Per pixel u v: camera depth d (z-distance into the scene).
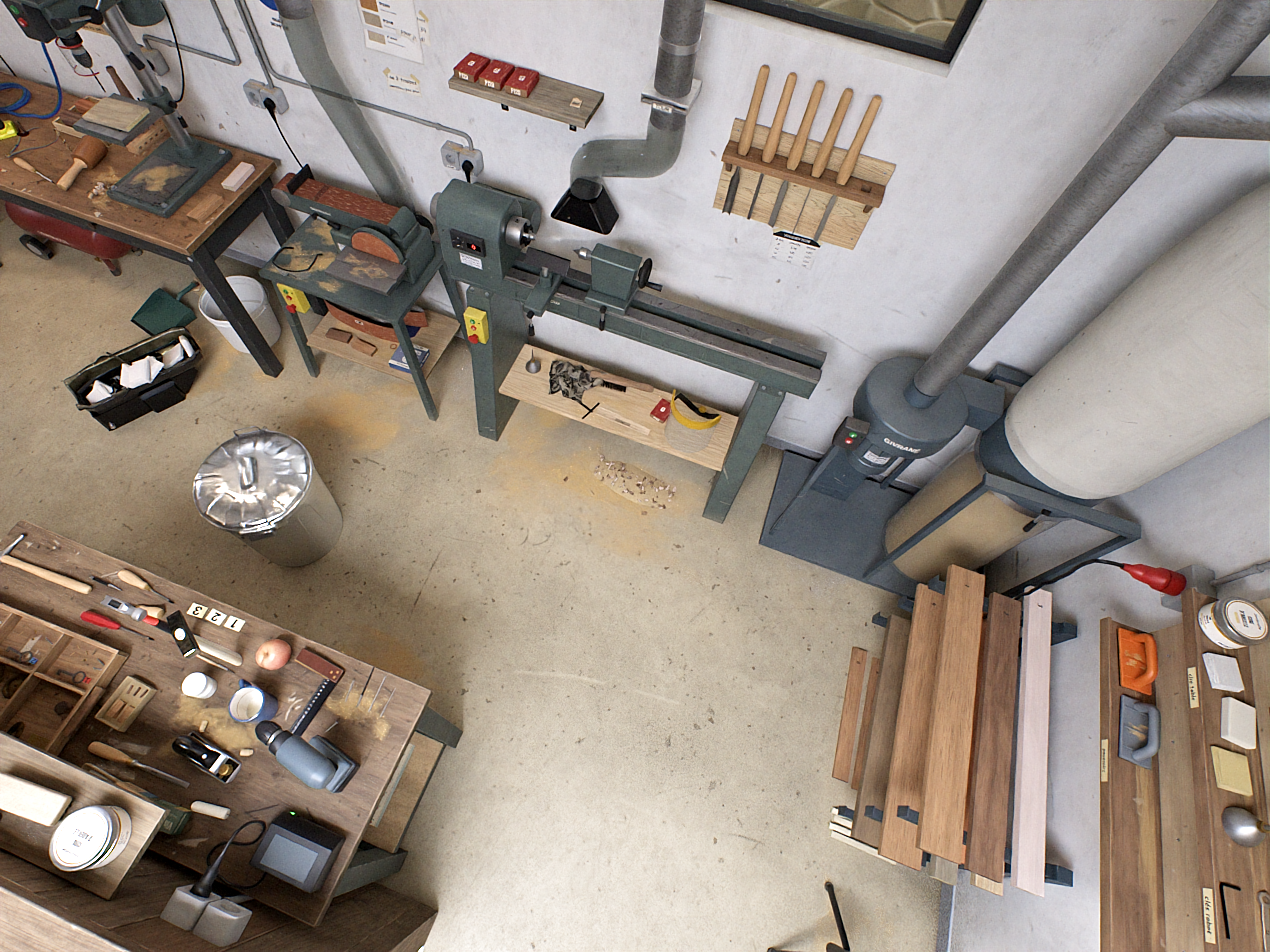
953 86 1.571
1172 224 1.652
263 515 2.239
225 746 1.567
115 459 2.836
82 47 2.019
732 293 2.384
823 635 2.672
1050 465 1.842
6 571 1.731
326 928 1.520
